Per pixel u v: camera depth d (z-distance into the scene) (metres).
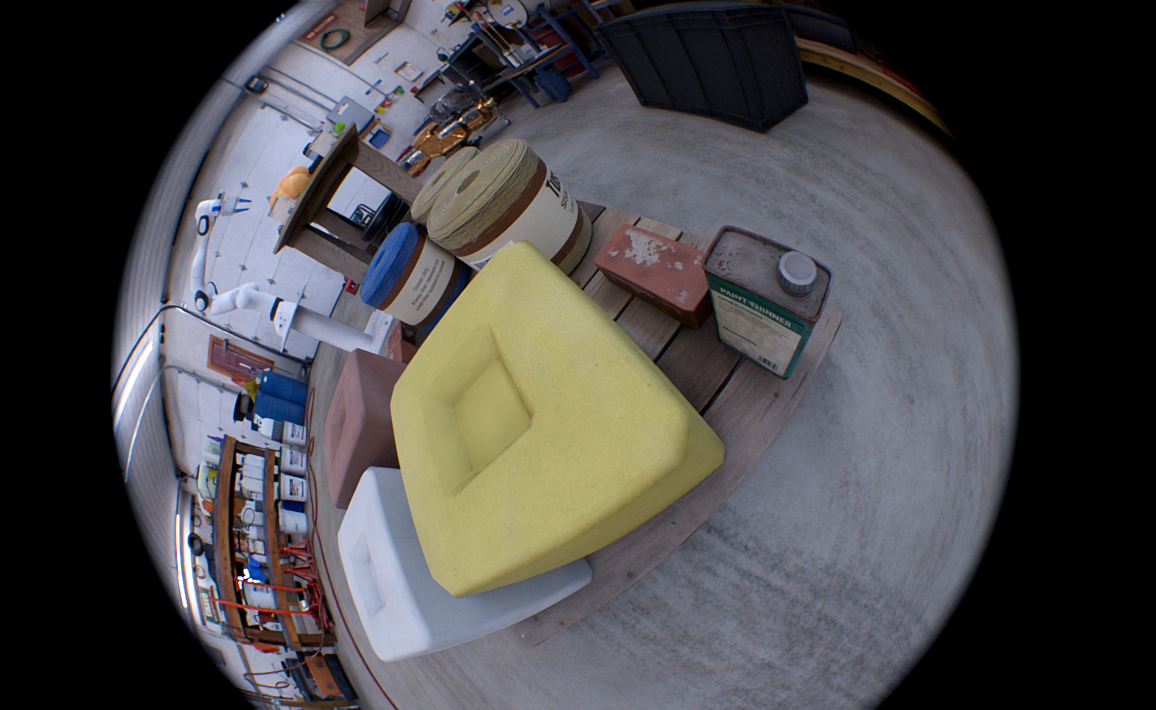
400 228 0.584
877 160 0.261
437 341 0.218
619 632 0.387
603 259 0.430
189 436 1.740
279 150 1.430
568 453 0.125
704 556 0.371
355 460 0.301
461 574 0.138
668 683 0.290
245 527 1.204
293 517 1.827
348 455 0.295
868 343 0.298
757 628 0.265
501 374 0.193
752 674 0.219
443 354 0.206
